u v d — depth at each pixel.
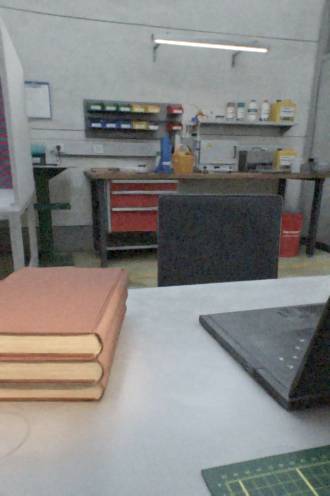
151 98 3.582
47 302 0.473
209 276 1.424
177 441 0.367
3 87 1.638
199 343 0.557
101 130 3.535
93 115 3.481
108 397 0.432
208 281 1.428
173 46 3.500
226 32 3.580
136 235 3.934
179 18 3.446
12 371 0.406
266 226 1.397
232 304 0.708
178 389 0.447
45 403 0.420
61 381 0.406
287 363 0.479
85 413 0.405
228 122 3.629
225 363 0.505
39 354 0.402
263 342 0.533
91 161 3.611
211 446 0.361
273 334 0.557
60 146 3.428
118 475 0.328
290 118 3.801
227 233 1.398
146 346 0.547
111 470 0.333
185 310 0.676
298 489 0.315
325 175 3.411
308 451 0.354
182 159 3.107
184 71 3.586
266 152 3.638
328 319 0.344
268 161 3.672
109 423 0.390
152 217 3.164
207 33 3.541
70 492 0.312
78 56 3.333
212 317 0.613
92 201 3.599
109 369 0.458
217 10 3.507
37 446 0.359
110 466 0.337
